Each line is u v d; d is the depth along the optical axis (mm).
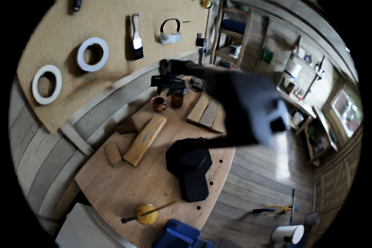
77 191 372
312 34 480
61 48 122
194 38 803
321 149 1012
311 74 1210
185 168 414
